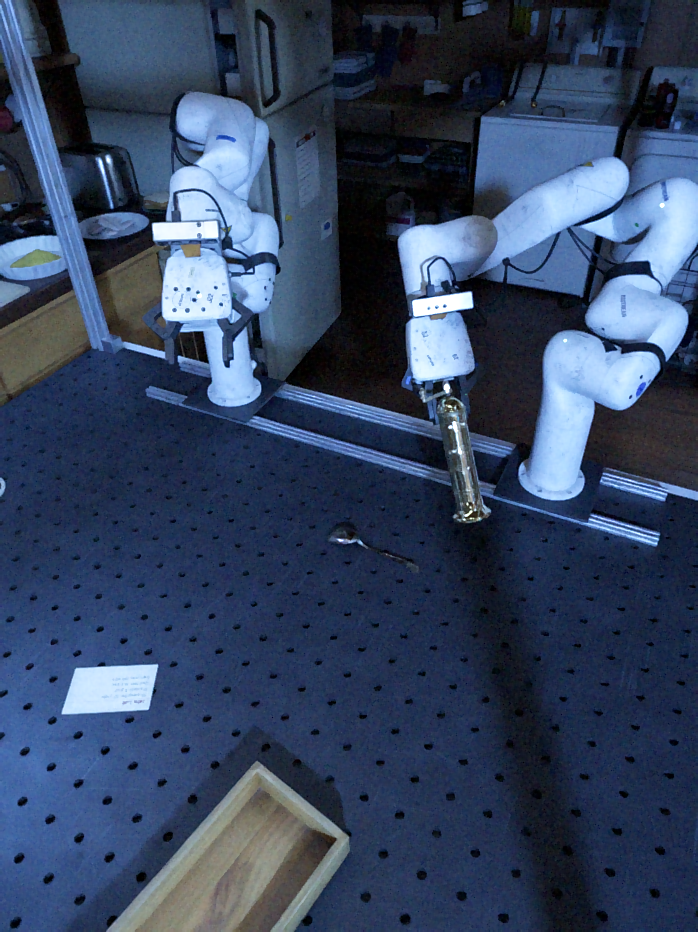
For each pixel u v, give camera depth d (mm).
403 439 1437
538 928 735
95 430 1492
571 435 1158
